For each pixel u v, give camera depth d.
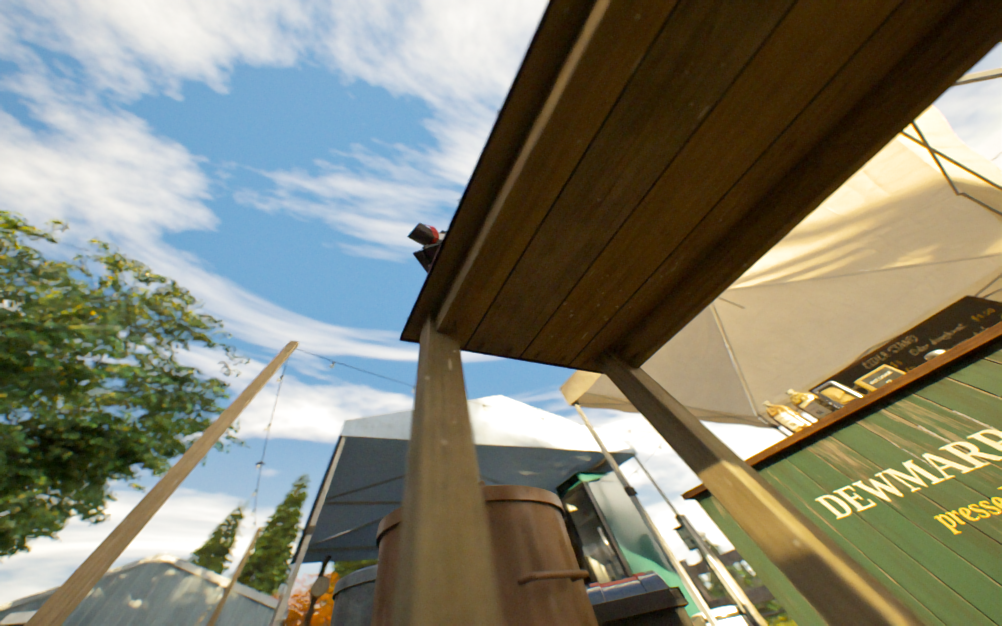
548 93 0.382
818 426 1.302
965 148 1.547
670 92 0.412
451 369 0.429
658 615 0.696
